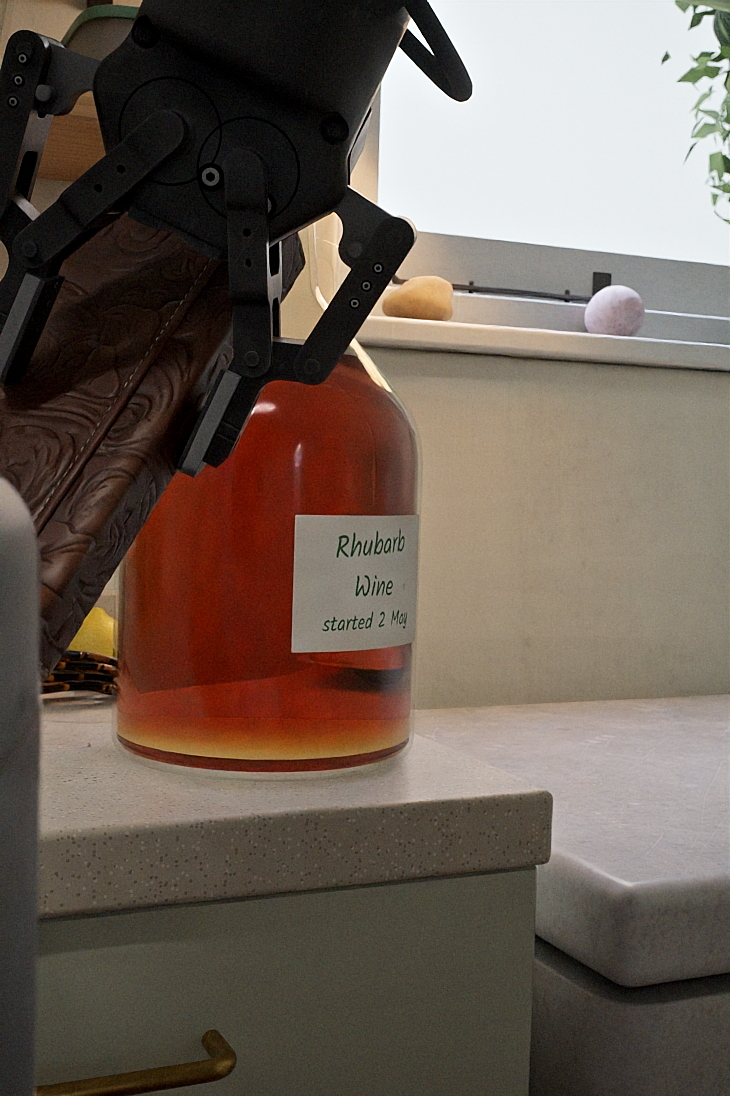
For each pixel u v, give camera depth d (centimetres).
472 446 135.4
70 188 41.9
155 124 41.0
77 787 69.0
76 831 61.3
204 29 38.7
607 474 142.2
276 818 65.2
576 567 141.4
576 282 154.2
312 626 70.0
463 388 134.6
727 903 74.1
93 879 61.6
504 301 145.8
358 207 42.7
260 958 66.4
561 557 140.6
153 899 62.8
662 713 125.0
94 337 46.7
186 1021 65.1
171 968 64.6
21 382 45.9
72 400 44.9
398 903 69.4
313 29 38.7
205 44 38.8
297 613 69.8
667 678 147.1
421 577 134.0
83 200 42.0
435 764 77.0
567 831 82.7
